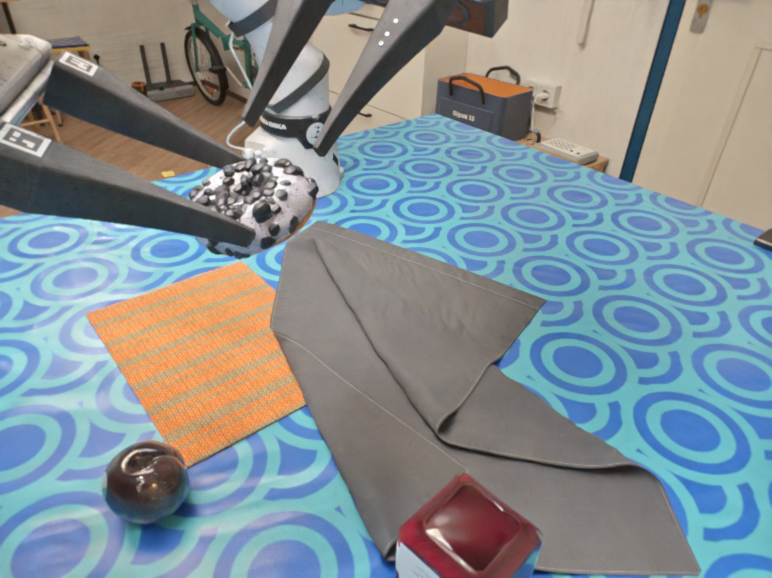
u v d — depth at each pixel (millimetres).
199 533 454
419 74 2345
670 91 1850
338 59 2712
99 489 485
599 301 744
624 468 514
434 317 693
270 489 490
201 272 774
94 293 725
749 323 713
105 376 600
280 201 323
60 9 3625
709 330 698
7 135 246
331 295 733
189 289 734
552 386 607
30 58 305
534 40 2170
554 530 463
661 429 561
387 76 344
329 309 708
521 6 2161
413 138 1252
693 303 746
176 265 787
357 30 2538
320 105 917
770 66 1621
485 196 1008
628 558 445
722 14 1665
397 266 798
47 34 3639
